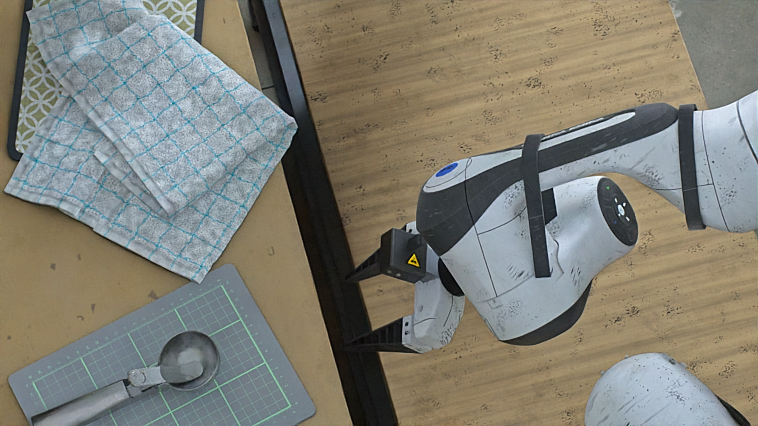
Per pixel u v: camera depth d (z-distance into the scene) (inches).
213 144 85.05
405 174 93.44
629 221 80.96
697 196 75.50
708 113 76.50
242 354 81.91
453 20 96.68
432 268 85.31
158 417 80.88
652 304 90.64
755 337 89.92
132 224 84.08
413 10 96.94
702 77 120.43
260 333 82.26
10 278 83.54
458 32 96.41
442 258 79.33
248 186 84.70
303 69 95.74
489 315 79.32
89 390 81.39
